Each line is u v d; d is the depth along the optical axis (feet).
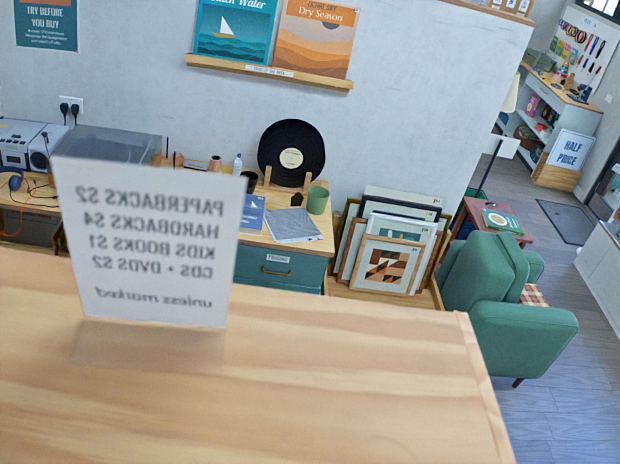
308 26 6.099
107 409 1.338
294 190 7.080
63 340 1.491
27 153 6.105
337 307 1.867
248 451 1.330
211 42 6.167
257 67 6.257
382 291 7.918
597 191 14.897
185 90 6.694
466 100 6.780
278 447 1.358
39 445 1.199
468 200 10.049
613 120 14.241
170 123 7.008
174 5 5.952
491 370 7.867
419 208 7.469
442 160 7.399
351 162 7.432
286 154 6.781
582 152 15.144
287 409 1.467
